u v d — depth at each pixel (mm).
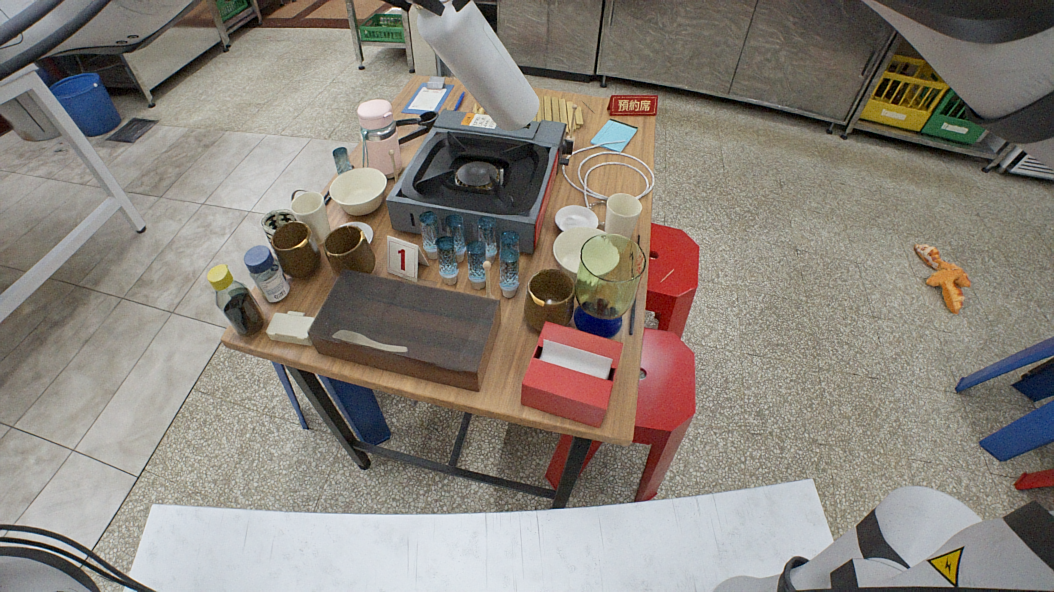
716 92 2597
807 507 741
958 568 281
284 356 742
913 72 2645
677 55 2493
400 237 912
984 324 1730
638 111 1202
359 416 1291
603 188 1015
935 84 2257
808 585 461
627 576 682
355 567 681
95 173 1694
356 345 692
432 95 1251
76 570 395
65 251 1613
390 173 1003
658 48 2491
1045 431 1236
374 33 2863
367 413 1302
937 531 364
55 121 1504
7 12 256
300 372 913
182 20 2765
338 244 825
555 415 693
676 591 666
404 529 723
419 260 859
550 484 1346
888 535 382
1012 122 169
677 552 704
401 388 715
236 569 663
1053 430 1219
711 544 710
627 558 700
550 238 917
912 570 311
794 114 2734
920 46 175
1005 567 253
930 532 365
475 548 708
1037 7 133
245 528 705
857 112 2439
